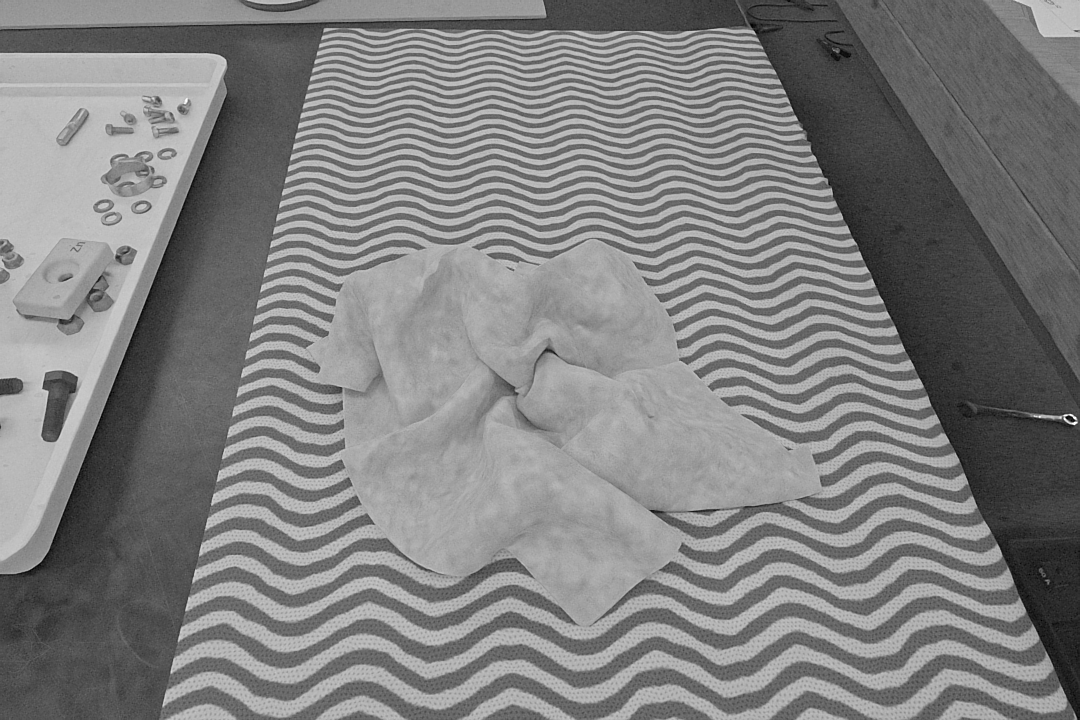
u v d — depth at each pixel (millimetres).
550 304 452
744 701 351
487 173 600
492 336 427
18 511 397
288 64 696
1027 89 438
